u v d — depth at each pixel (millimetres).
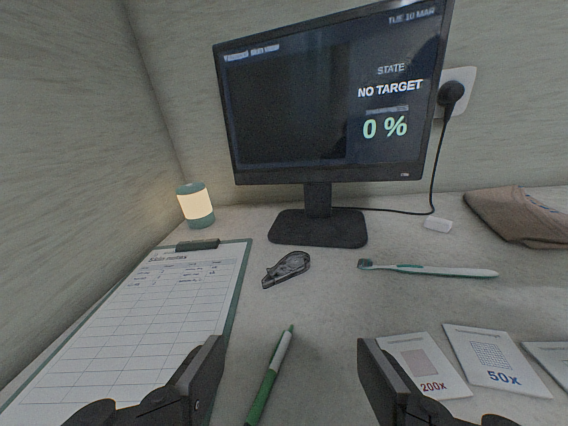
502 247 324
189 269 365
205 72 454
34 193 269
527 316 227
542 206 387
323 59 323
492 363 190
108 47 378
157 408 65
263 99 370
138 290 334
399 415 70
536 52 372
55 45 298
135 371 222
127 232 402
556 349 193
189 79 465
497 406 167
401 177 357
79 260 318
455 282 277
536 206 383
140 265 394
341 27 302
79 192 321
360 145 356
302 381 199
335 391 189
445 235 367
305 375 203
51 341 281
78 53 328
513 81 396
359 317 250
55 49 298
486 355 196
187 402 75
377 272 310
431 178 456
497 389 177
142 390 205
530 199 416
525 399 169
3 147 244
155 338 254
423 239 365
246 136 405
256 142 404
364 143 353
